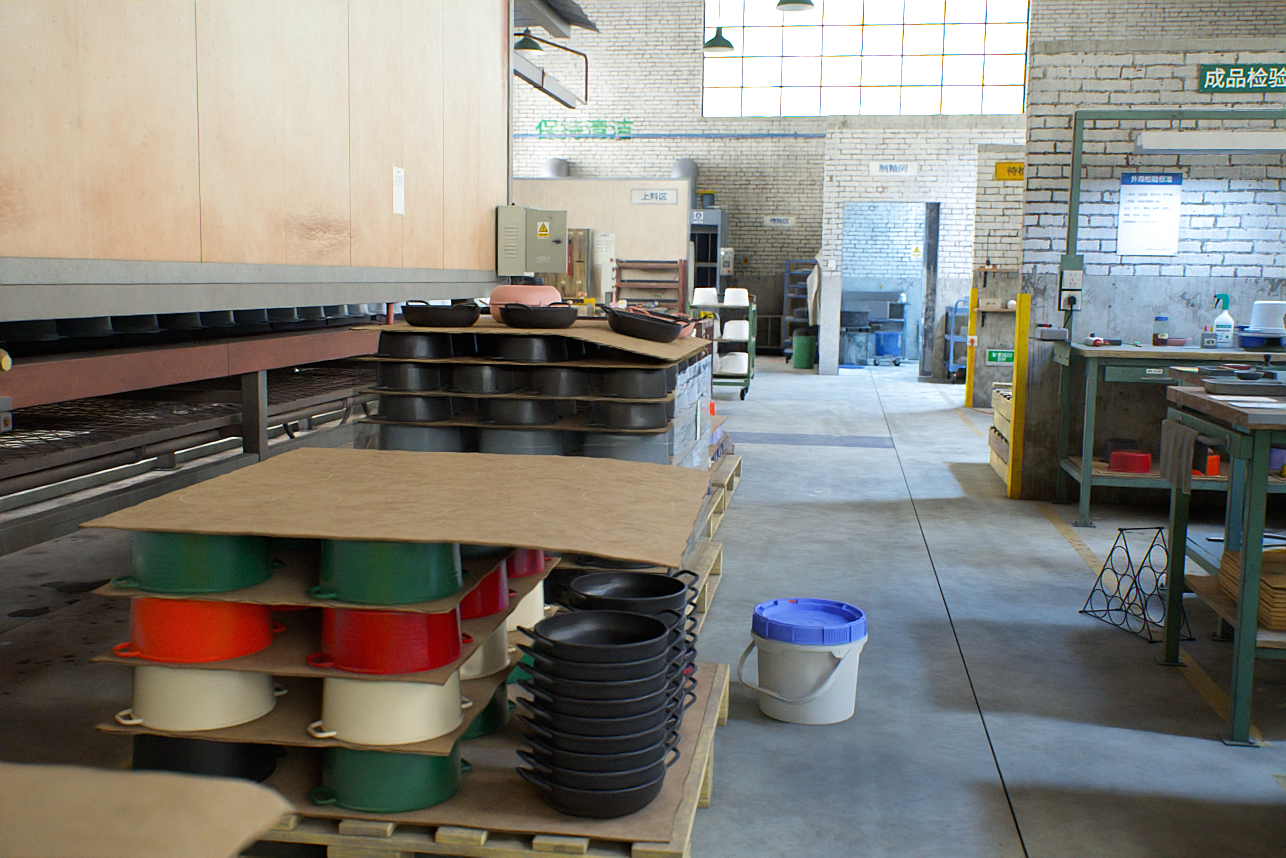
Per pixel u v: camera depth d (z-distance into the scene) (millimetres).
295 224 4868
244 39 4406
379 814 2409
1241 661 3243
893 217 19330
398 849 2362
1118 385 6767
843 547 5591
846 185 15377
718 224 18726
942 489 7195
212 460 8251
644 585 2924
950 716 3439
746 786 2942
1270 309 6027
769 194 19578
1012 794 2921
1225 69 6505
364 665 2386
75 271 3466
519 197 16441
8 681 3602
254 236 4532
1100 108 6626
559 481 2981
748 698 3559
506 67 7794
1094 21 18572
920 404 12145
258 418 5474
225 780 1008
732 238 19742
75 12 3439
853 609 3505
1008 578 5055
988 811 2825
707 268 19611
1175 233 6632
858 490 7114
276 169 4689
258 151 4540
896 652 4023
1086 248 6716
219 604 2452
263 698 2548
